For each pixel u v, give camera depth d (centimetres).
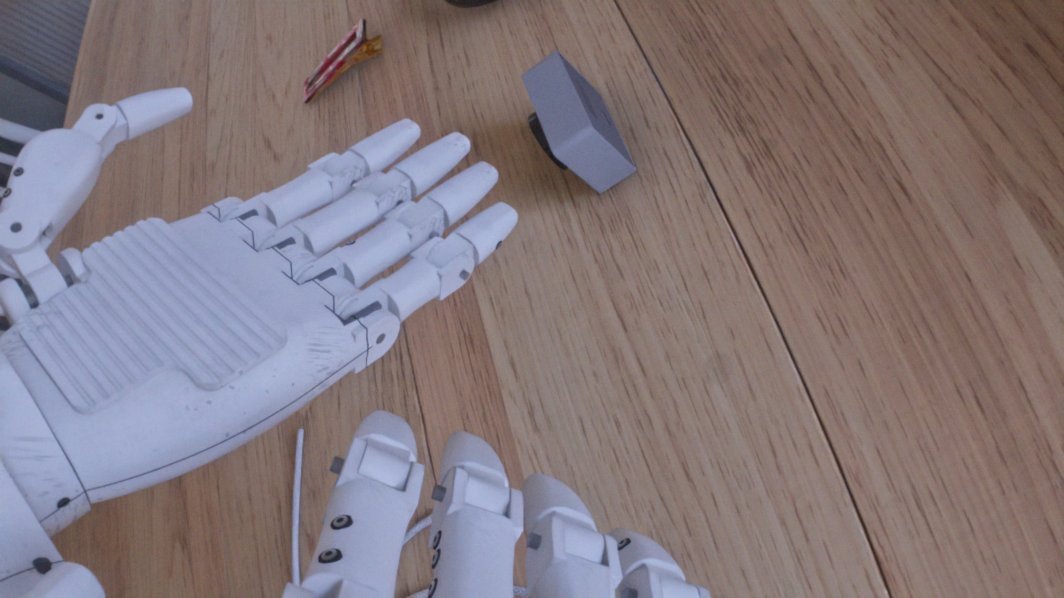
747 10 31.9
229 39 61.9
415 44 45.1
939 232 24.5
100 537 50.8
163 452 17.0
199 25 67.6
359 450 13.0
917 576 21.6
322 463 38.7
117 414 16.4
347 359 20.7
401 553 33.9
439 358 36.1
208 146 57.4
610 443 29.6
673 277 30.2
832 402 25.1
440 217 25.6
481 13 42.4
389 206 25.8
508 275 35.2
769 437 26.0
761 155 29.5
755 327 27.6
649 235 31.4
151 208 60.6
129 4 85.9
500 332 34.4
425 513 33.8
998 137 24.0
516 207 36.2
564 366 31.9
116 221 64.7
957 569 20.9
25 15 226.7
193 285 19.5
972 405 22.2
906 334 24.2
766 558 24.7
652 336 29.9
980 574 20.5
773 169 29.0
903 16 27.4
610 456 29.4
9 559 13.9
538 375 32.5
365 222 25.3
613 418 29.8
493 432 33.0
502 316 34.7
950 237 24.2
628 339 30.5
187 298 19.1
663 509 27.5
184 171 58.7
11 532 13.6
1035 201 22.6
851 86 28.0
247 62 58.1
